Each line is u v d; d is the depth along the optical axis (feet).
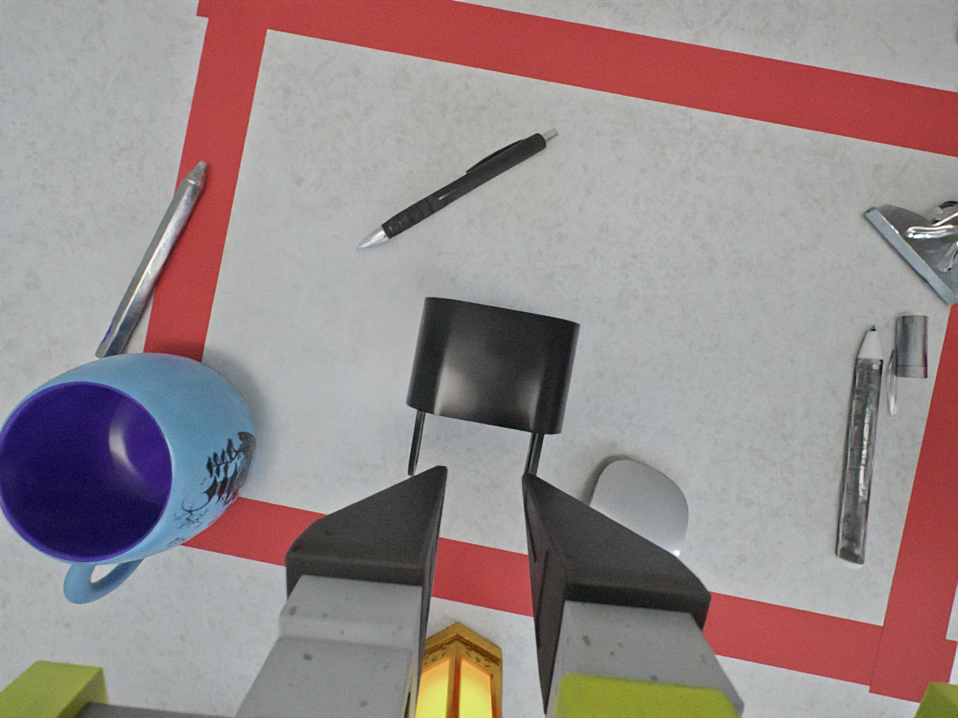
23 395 0.769
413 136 0.747
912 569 0.733
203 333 0.759
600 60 0.736
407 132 0.747
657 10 0.734
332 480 0.757
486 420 0.503
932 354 0.729
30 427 0.599
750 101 0.731
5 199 0.766
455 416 0.504
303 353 0.756
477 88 0.743
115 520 0.683
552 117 0.740
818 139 0.730
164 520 0.555
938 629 0.733
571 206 0.741
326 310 0.754
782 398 0.736
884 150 0.727
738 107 0.732
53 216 0.764
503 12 0.740
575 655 0.190
